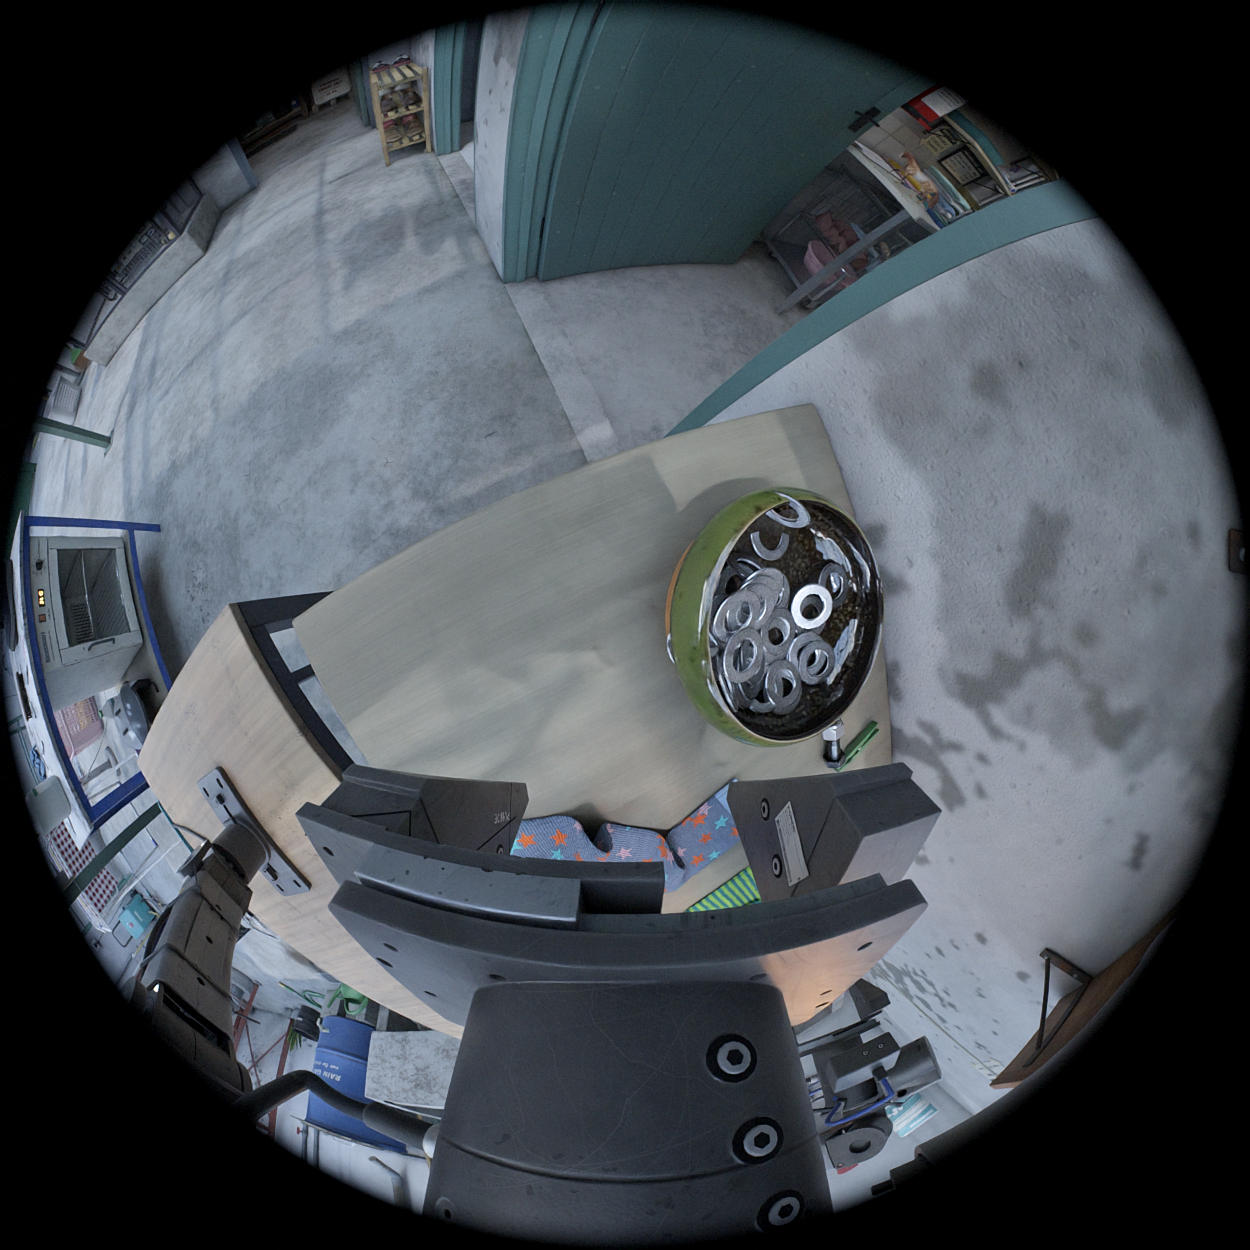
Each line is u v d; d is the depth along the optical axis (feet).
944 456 0.605
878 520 0.917
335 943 0.868
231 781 0.712
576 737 0.818
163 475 1.707
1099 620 0.309
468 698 0.741
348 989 2.724
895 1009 1.506
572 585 0.771
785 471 0.878
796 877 0.251
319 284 2.031
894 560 0.923
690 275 3.331
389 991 0.961
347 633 0.647
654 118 0.790
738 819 0.439
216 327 1.479
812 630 0.884
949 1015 0.739
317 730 0.898
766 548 0.815
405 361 2.705
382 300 2.425
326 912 0.855
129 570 1.305
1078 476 0.276
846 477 0.955
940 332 0.418
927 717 0.989
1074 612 0.381
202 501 2.106
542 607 0.760
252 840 0.681
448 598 0.704
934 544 0.756
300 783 0.813
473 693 0.743
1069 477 0.300
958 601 0.741
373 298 2.378
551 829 0.821
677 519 0.814
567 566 0.763
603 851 0.777
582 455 3.381
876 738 1.143
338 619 0.638
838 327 0.658
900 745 1.170
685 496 0.812
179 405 1.571
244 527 2.410
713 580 0.620
